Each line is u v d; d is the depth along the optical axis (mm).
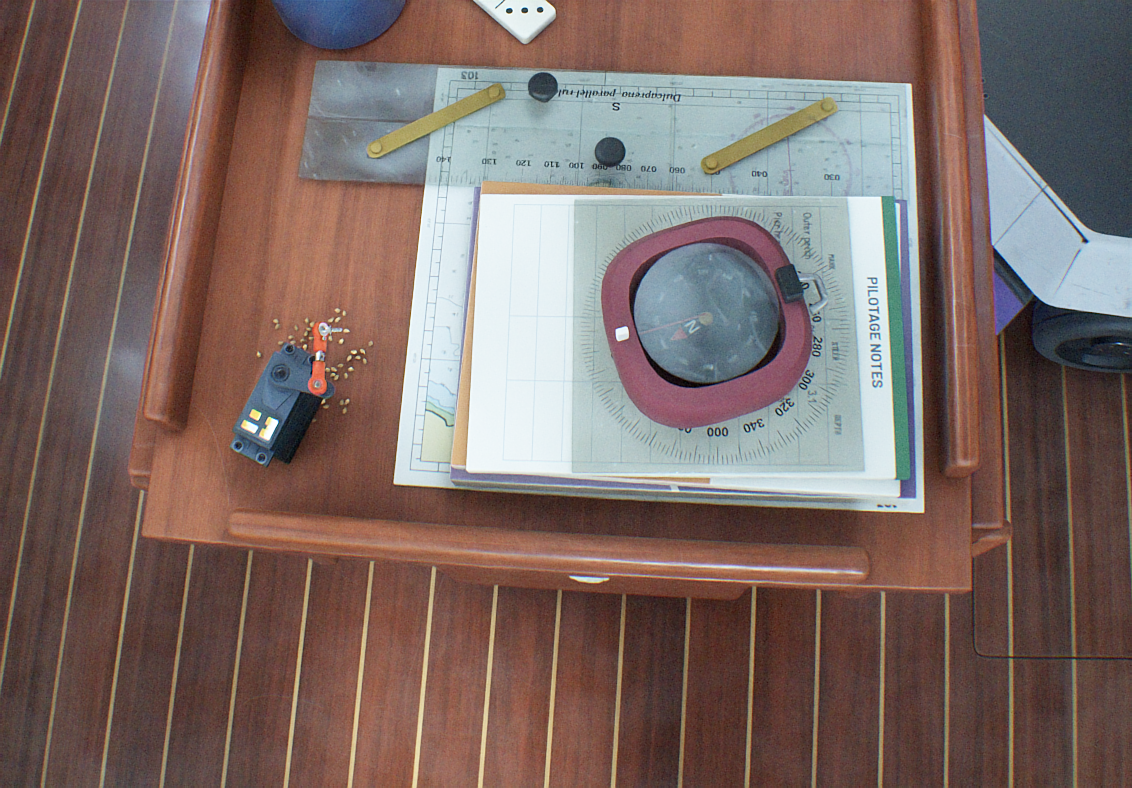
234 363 628
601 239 601
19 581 1325
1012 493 1273
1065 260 1130
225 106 661
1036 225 1144
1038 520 1260
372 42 690
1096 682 1193
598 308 589
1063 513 1260
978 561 1251
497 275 599
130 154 1508
